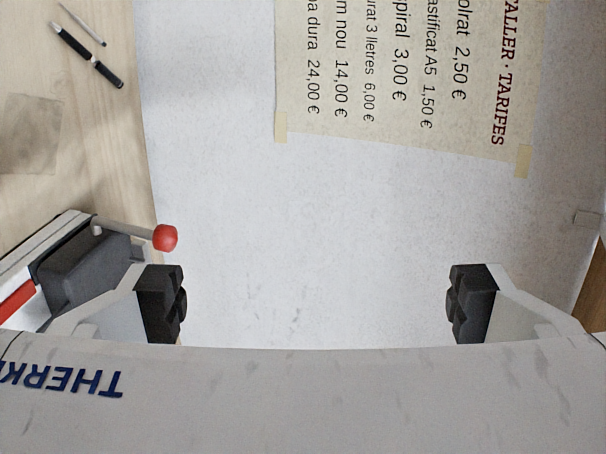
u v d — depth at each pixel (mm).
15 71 384
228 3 509
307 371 79
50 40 418
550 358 77
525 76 439
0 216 404
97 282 430
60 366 78
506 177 502
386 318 656
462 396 72
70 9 431
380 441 65
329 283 659
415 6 444
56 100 450
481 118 479
